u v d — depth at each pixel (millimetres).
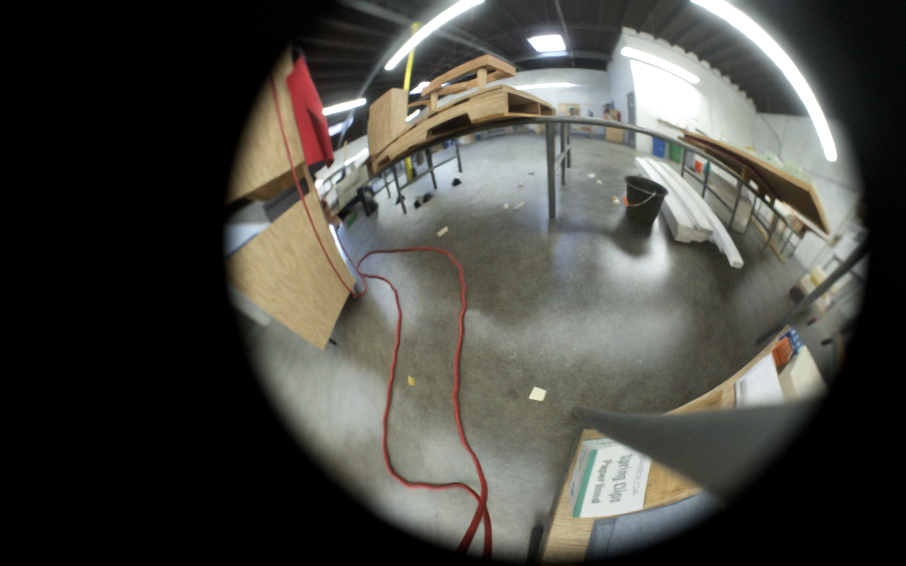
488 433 191
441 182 1983
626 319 538
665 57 1236
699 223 728
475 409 269
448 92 549
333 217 1129
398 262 787
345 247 945
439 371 360
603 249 840
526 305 618
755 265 483
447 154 5134
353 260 761
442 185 1857
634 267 733
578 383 372
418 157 4674
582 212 1122
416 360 363
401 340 409
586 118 683
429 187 1909
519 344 494
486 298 640
